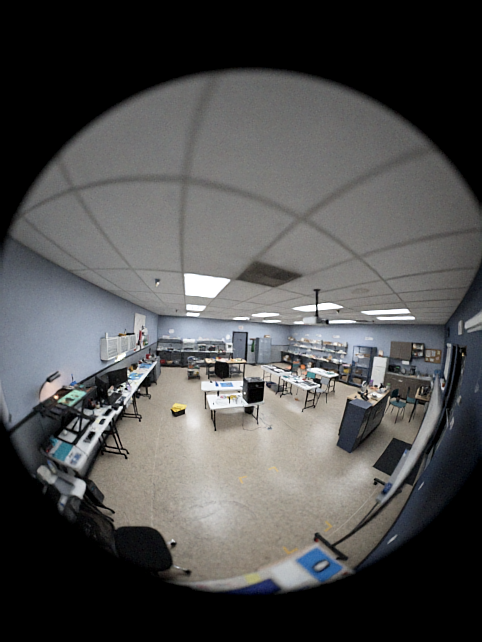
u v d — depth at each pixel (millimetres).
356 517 543
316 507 910
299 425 3006
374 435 2101
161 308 4737
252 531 657
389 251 673
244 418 3320
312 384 3844
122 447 1401
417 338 3333
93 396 1471
